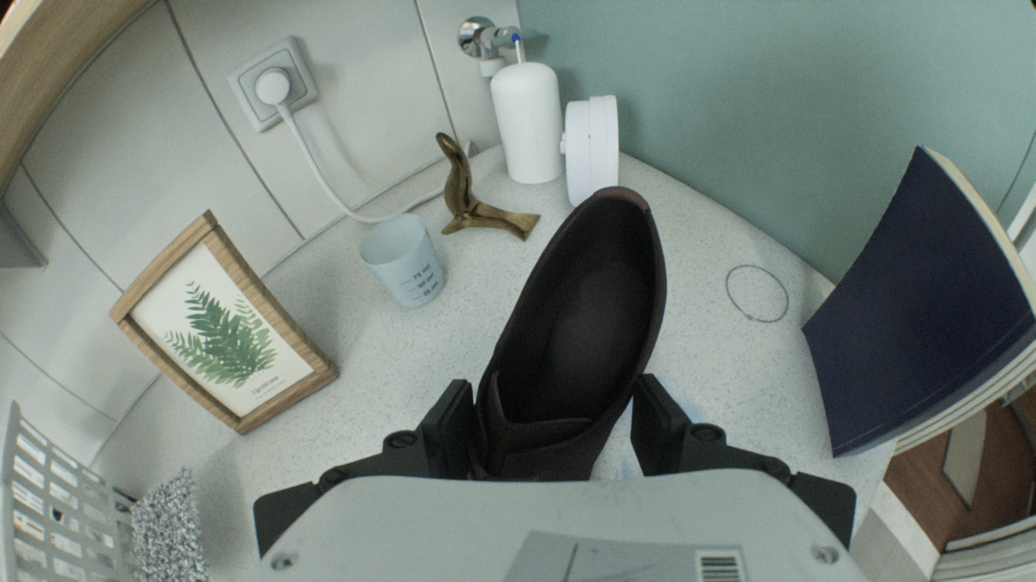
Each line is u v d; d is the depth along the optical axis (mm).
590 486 58
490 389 121
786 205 244
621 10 246
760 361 212
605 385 172
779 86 182
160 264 136
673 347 233
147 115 158
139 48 107
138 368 274
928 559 355
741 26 171
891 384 112
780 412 187
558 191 357
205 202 265
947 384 68
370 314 296
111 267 197
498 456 108
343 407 244
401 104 359
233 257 167
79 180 119
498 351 145
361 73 302
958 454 511
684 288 260
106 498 129
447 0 295
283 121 280
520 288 286
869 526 592
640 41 259
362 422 234
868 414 129
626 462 193
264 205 322
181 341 173
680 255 281
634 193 130
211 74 190
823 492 53
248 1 165
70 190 112
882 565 474
